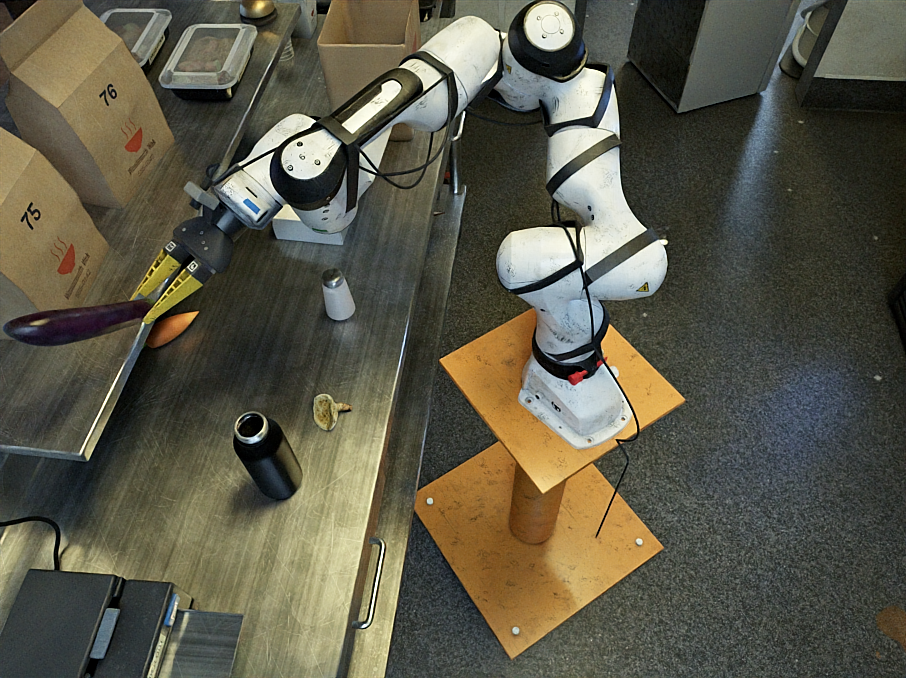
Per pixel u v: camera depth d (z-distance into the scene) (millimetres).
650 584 1830
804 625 1755
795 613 1773
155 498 1112
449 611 1809
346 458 1141
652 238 984
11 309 983
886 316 2320
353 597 1011
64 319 856
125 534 1078
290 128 984
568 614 1781
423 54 982
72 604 881
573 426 1216
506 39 1001
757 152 2839
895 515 1915
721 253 2517
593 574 1839
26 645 854
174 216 1191
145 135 1227
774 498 1958
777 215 2620
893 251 2490
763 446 2055
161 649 886
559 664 1724
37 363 1016
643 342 2295
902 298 2243
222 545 1061
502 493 1984
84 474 1142
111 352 1022
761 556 1863
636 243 975
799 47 3135
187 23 1570
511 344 1354
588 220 1026
